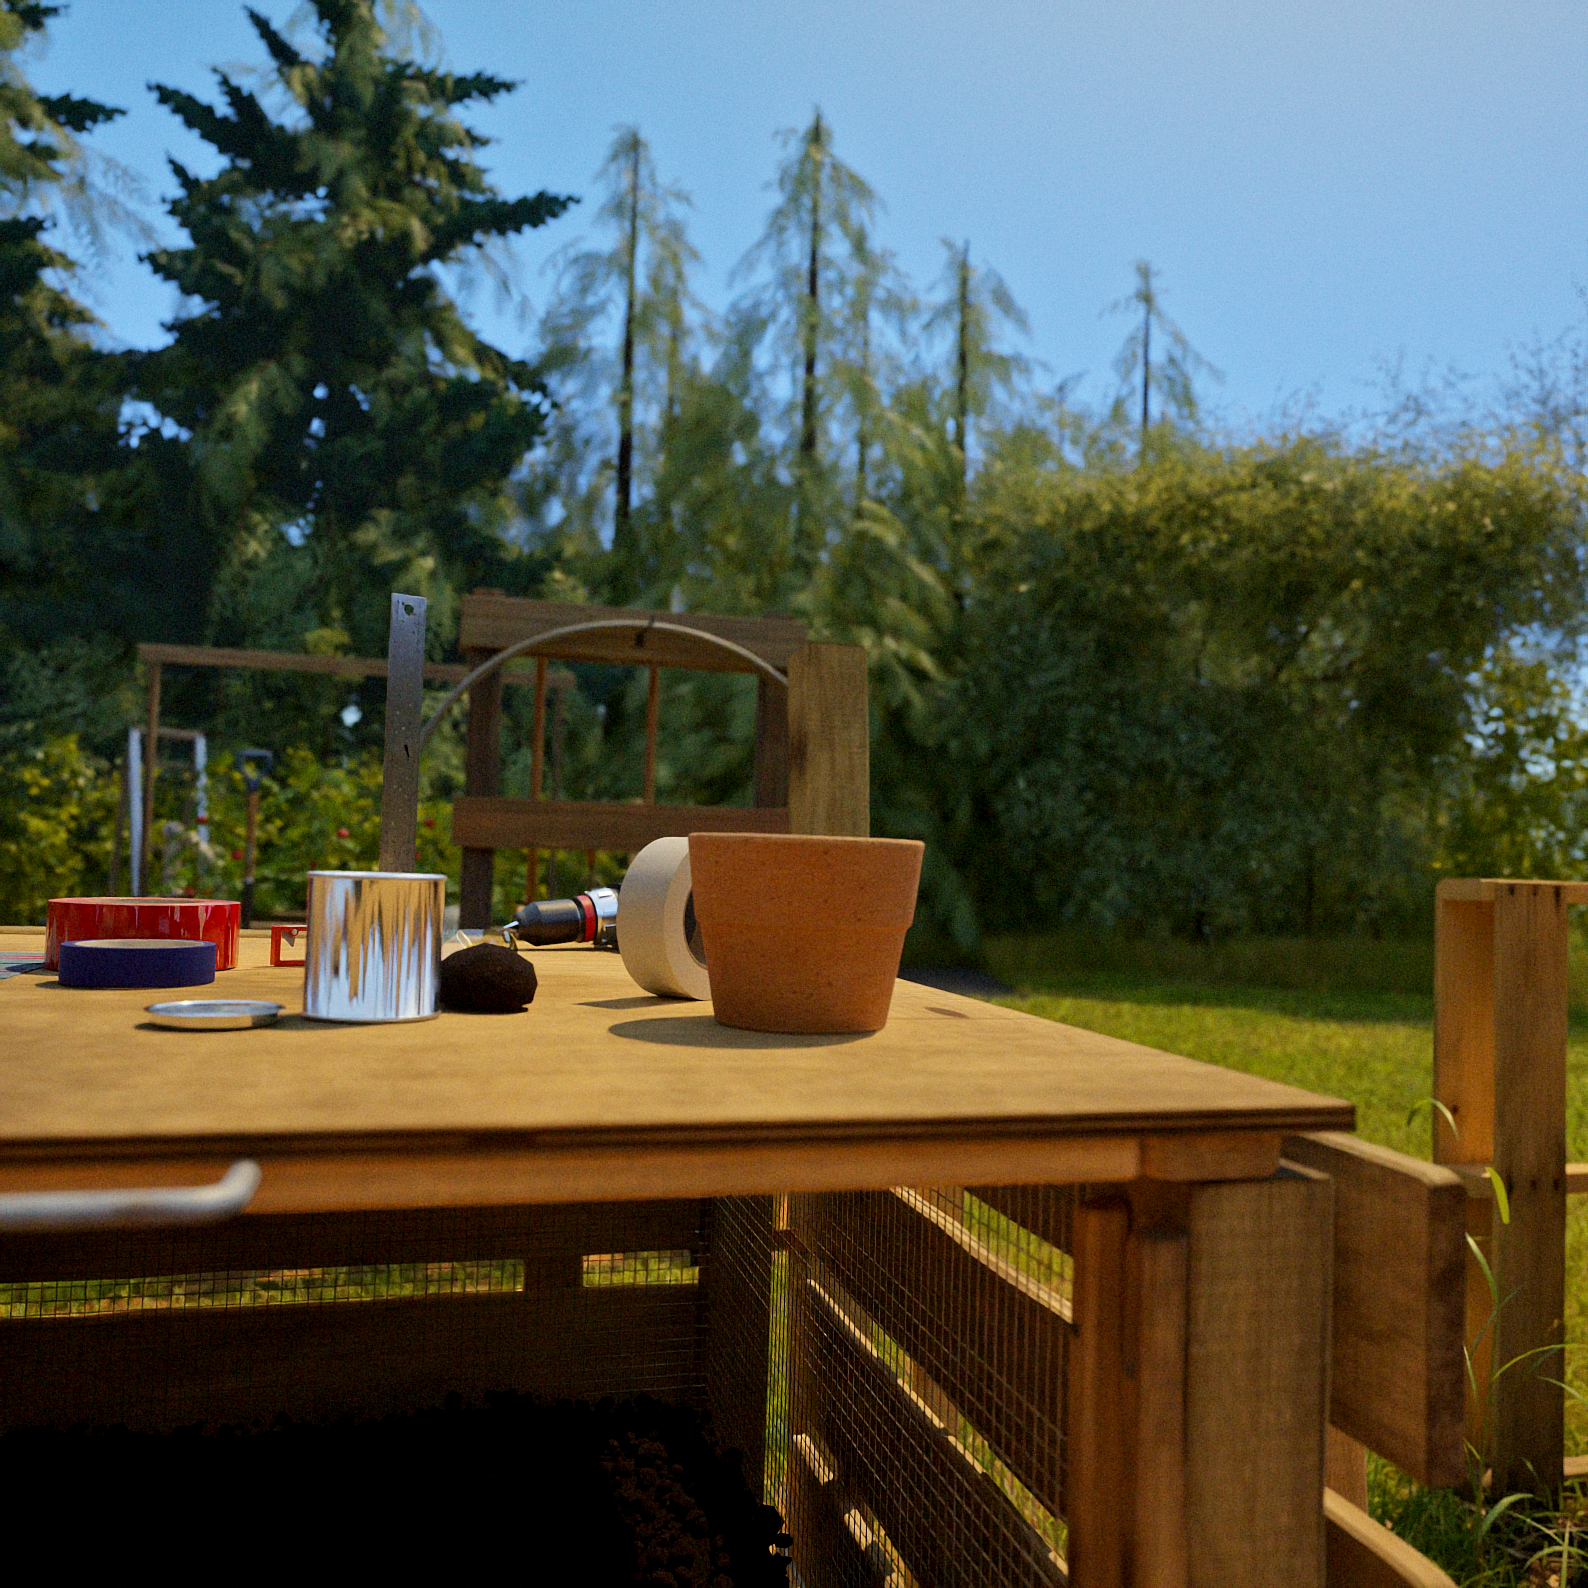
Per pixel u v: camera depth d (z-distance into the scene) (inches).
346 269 491.61
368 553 514.07
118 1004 29.70
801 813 69.11
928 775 601.96
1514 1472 83.62
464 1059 23.64
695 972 34.32
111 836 398.44
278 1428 54.05
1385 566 434.56
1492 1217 84.42
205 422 535.39
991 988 429.28
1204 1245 21.61
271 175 569.74
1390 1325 23.82
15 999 30.25
